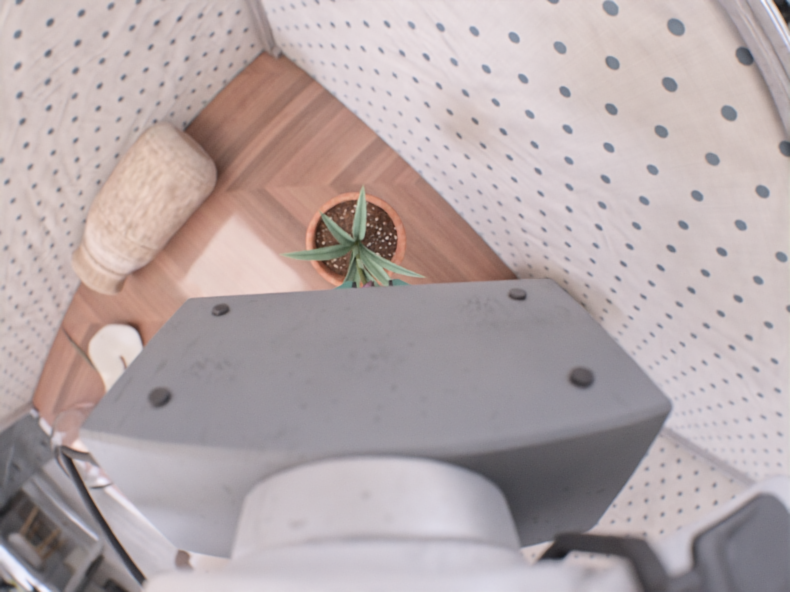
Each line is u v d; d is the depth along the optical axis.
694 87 0.122
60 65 0.203
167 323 0.097
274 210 0.598
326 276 0.310
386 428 0.062
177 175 0.429
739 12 0.058
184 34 0.344
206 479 0.058
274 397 0.069
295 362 0.080
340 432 0.061
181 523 0.069
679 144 0.163
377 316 0.099
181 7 0.295
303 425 0.062
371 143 0.607
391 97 0.434
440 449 0.057
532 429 0.059
